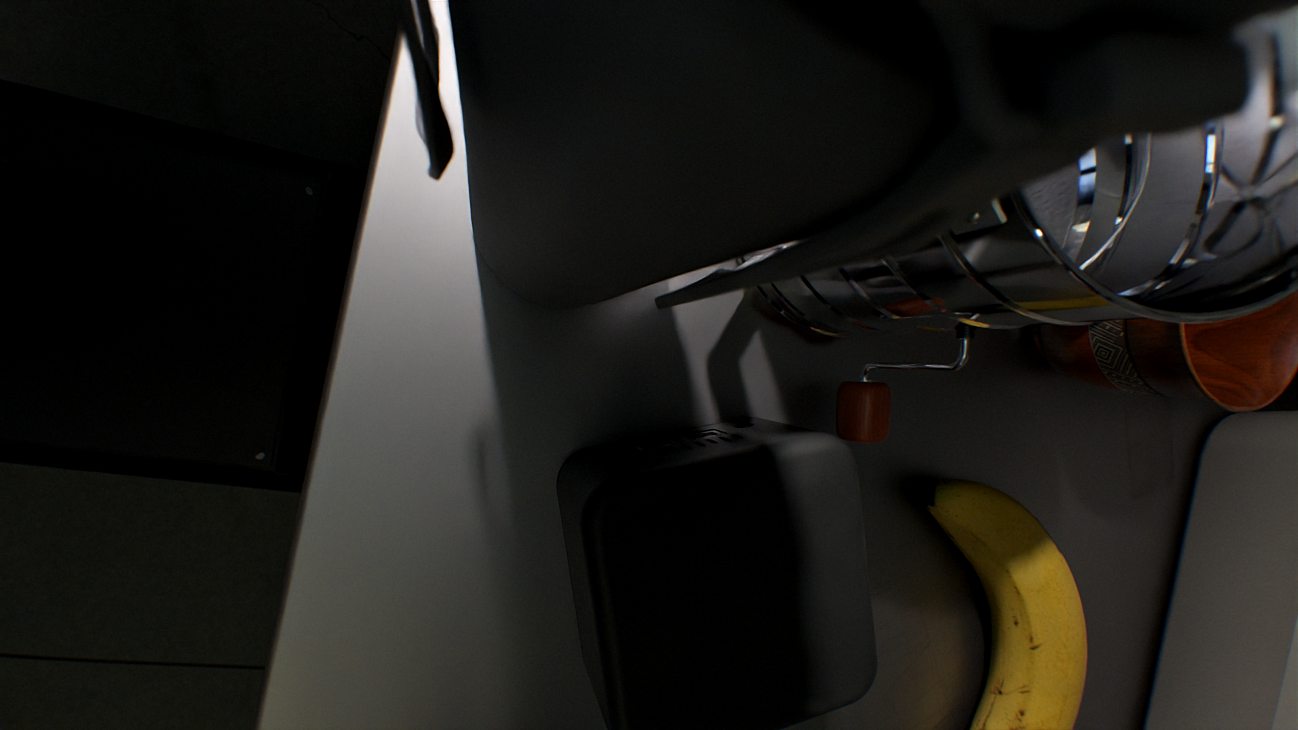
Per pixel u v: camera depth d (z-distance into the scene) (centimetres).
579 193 7.4
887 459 27.4
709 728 18.7
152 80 91.1
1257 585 29.2
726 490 18.5
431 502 21.7
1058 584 26.2
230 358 73.4
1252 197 16.3
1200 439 33.6
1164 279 17.1
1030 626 26.6
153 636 94.0
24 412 67.8
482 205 13.8
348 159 99.3
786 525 19.2
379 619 21.4
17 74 86.4
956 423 28.5
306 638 20.7
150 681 94.2
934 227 5.0
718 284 10.0
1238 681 29.0
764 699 19.2
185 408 72.2
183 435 72.3
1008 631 27.4
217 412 73.2
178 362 71.8
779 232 6.6
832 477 19.6
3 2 85.5
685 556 18.2
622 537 17.6
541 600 23.1
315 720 20.9
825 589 19.7
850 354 26.6
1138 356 24.1
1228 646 29.7
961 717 29.4
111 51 89.5
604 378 23.4
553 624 23.2
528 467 22.7
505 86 6.3
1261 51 16.0
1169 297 16.0
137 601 93.2
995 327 18.1
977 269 14.7
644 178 5.9
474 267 21.9
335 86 98.3
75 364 69.0
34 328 67.8
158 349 71.2
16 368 67.4
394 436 21.3
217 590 96.3
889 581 27.8
